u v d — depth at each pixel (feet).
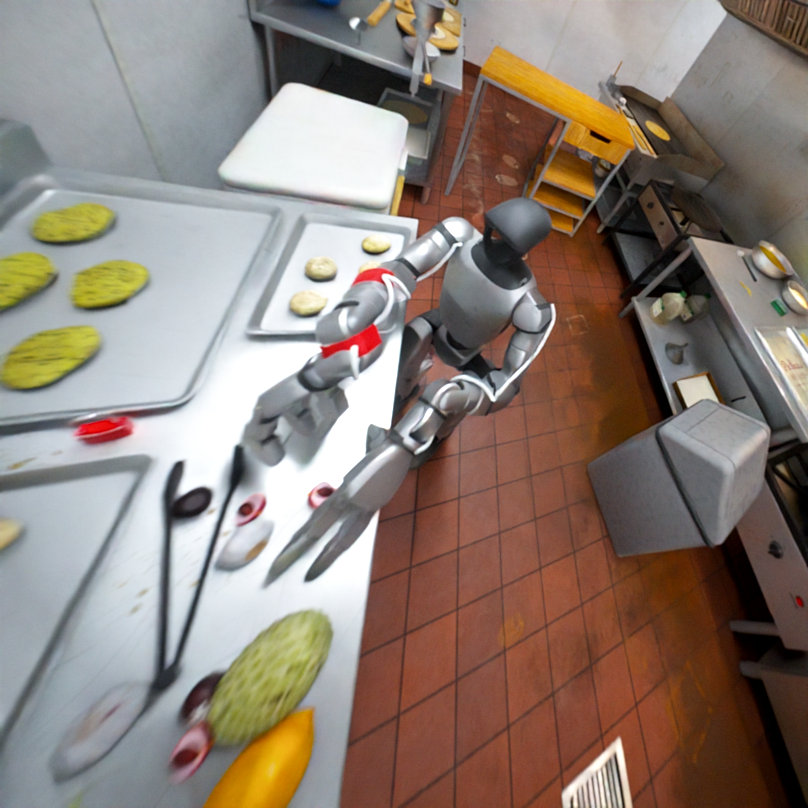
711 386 6.602
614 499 4.586
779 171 7.598
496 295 2.303
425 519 3.848
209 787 1.135
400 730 2.893
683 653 4.255
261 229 2.399
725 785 3.673
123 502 1.402
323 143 3.677
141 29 2.571
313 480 1.724
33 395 1.462
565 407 5.626
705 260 5.812
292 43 5.400
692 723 3.865
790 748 3.705
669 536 3.837
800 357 5.258
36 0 1.868
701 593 4.819
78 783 1.045
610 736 3.484
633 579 4.505
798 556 4.092
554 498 4.657
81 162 2.297
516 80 6.109
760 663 4.163
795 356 5.171
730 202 8.598
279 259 2.262
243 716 1.115
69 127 2.174
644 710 3.738
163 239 2.066
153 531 1.396
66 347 1.556
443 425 3.653
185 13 2.989
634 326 7.832
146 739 1.134
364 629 3.140
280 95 3.813
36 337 1.529
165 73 2.889
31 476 1.308
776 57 8.132
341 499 1.731
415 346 3.120
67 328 1.604
